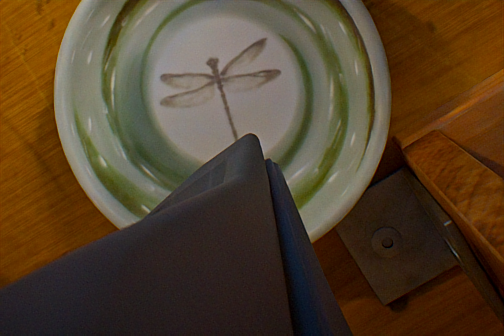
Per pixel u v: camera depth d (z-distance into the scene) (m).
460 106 0.149
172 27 0.158
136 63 0.160
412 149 0.143
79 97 0.152
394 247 0.160
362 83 0.144
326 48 0.151
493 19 0.157
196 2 0.157
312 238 0.143
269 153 0.157
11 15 0.173
